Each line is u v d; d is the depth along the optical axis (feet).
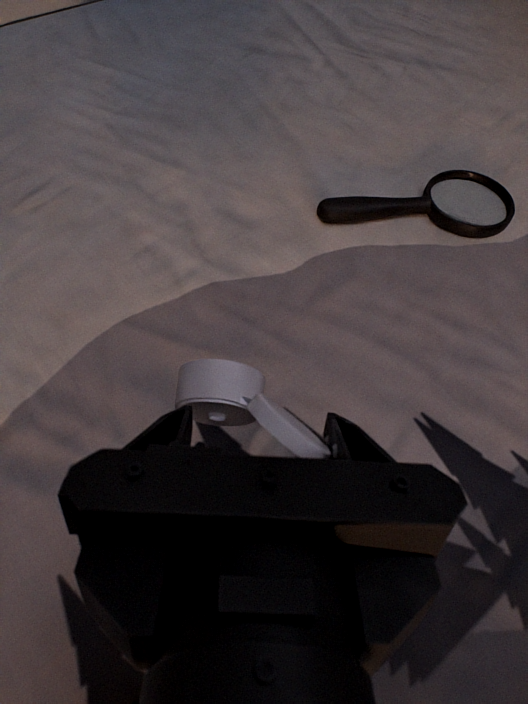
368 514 0.422
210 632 0.394
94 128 1.682
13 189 1.496
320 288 1.321
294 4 2.263
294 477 0.449
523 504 1.016
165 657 0.410
